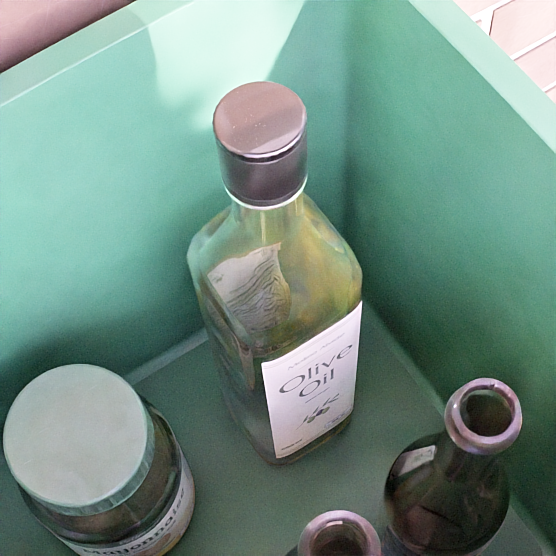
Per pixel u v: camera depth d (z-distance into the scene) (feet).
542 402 1.538
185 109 1.453
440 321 1.741
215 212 1.708
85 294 1.662
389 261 1.809
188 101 1.443
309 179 1.807
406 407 1.921
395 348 1.974
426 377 1.932
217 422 1.919
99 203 1.501
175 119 1.457
